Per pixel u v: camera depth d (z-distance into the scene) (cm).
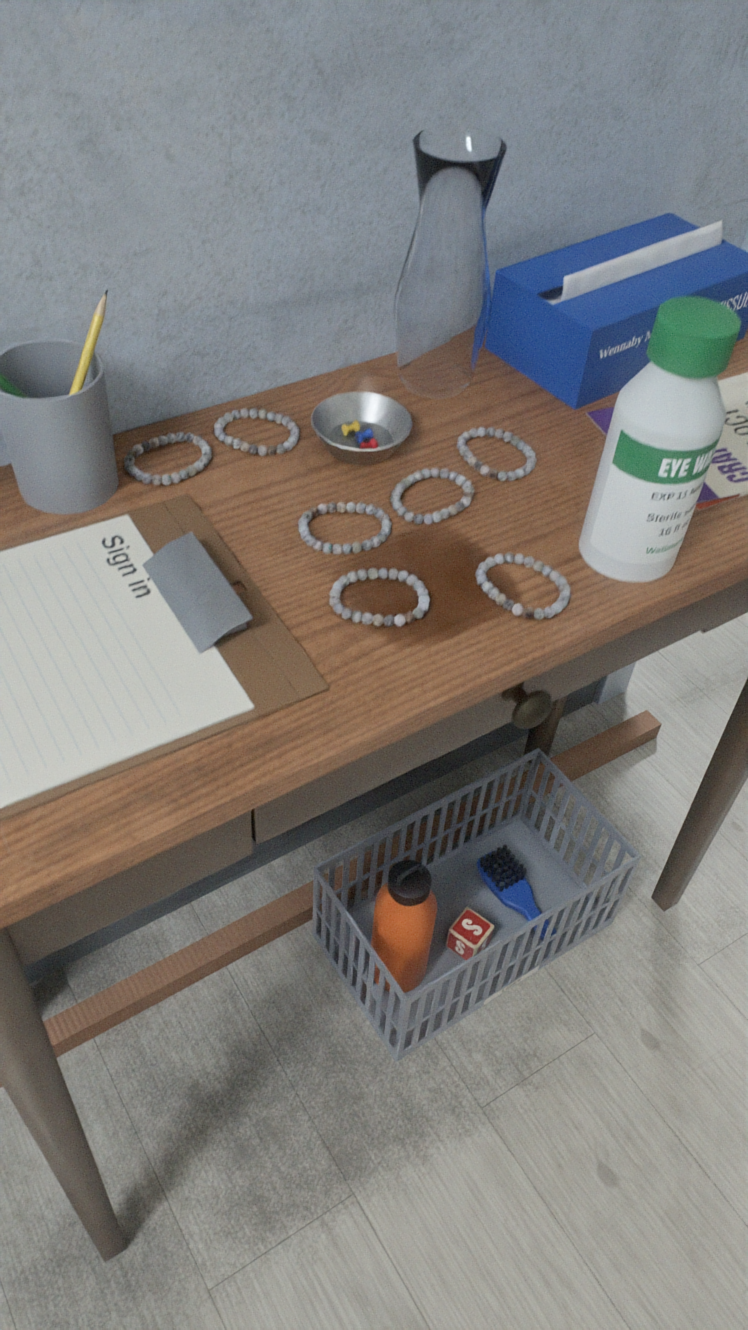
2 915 56.9
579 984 136.5
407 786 154.2
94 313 73.9
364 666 69.5
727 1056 131.1
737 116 101.8
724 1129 125.0
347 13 74.3
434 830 147.5
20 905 57.2
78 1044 127.7
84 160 71.0
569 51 86.5
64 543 75.6
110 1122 122.1
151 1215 115.7
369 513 80.2
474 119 85.7
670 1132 124.5
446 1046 130.1
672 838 152.8
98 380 73.3
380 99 80.0
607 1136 123.8
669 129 98.1
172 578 72.7
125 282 78.3
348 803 147.8
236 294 84.1
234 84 73.2
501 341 95.8
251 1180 118.6
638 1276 114.0
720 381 95.7
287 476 83.2
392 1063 128.3
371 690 68.0
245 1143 121.2
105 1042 128.4
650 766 161.8
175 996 132.8
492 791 141.6
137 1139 121.0
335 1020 131.6
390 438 86.8
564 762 157.1
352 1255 114.0
